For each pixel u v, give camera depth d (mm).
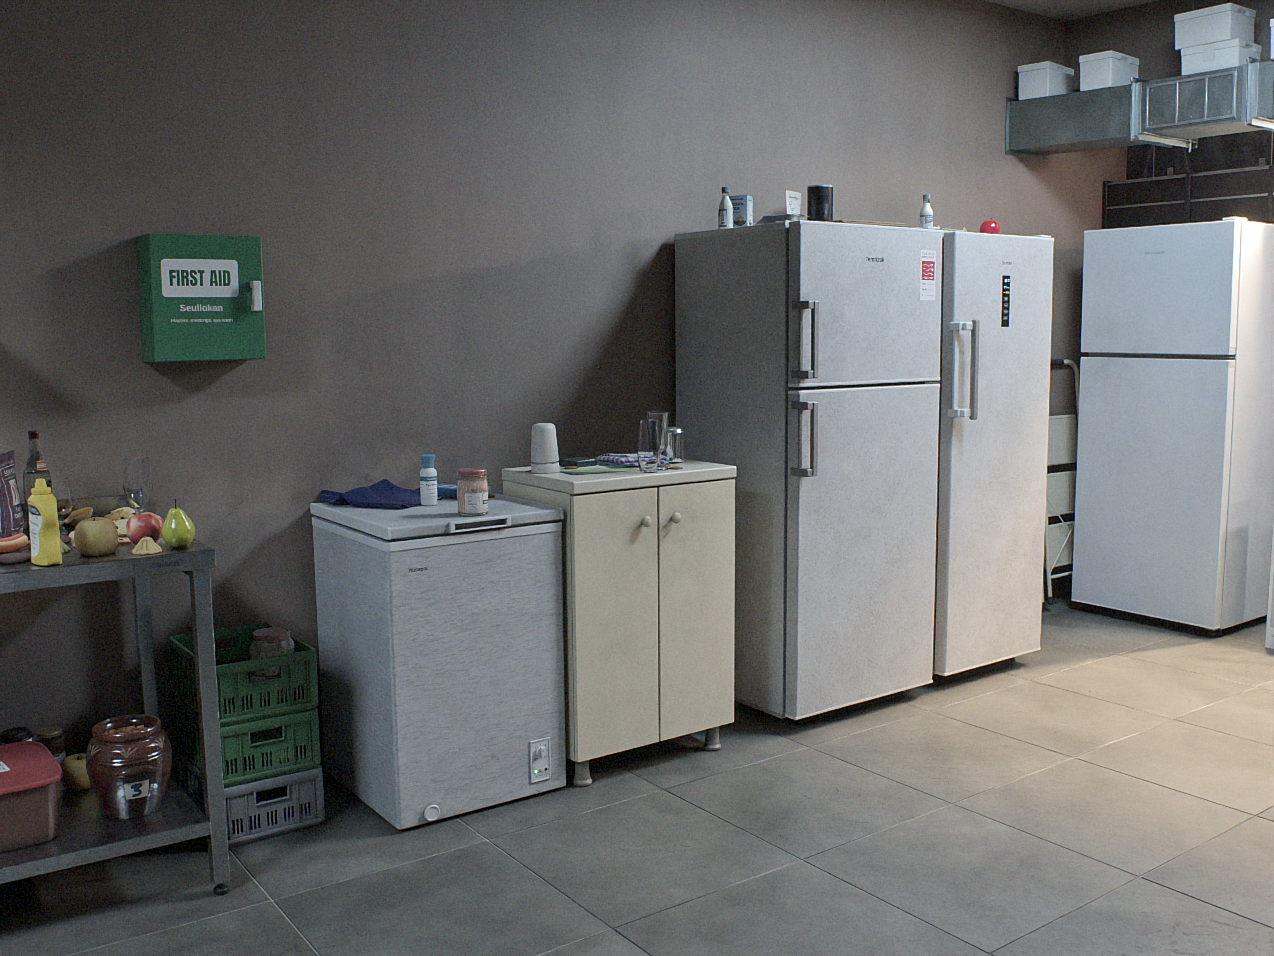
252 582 3555
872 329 4006
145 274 3205
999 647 4611
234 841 3134
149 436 3337
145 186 3263
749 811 3365
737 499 4131
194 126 3323
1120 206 5816
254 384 3500
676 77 4285
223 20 3338
